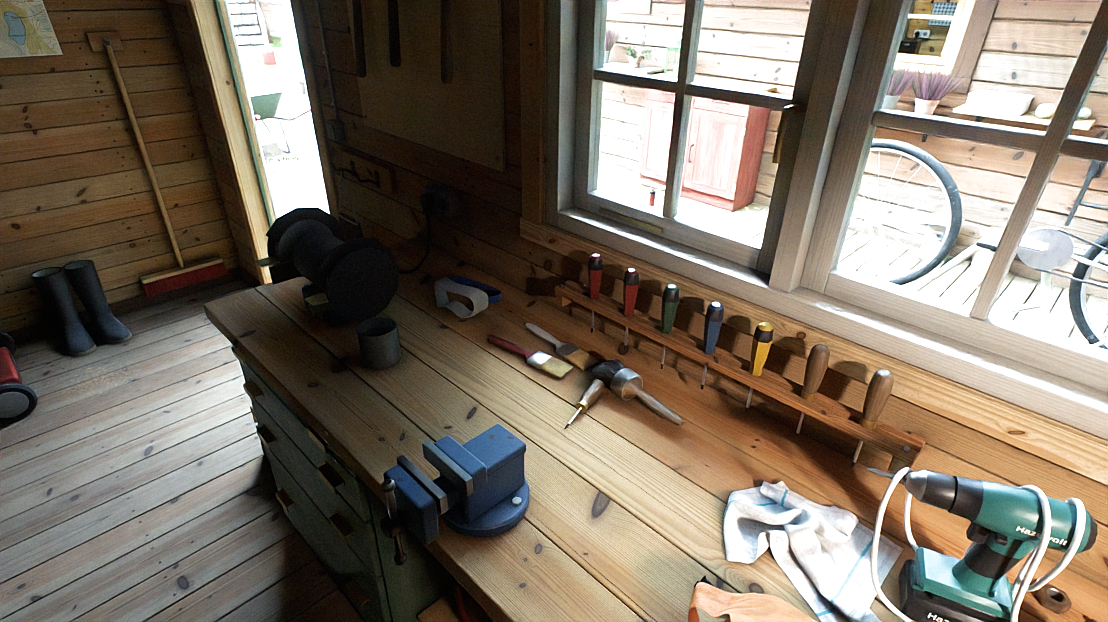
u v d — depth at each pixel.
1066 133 0.774
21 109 2.660
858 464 1.070
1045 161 0.797
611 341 1.411
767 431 1.142
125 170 3.014
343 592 1.803
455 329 1.449
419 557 1.482
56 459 2.274
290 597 1.788
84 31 2.712
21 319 2.927
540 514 0.962
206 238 3.382
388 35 1.648
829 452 1.095
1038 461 0.875
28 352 2.887
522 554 0.897
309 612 1.747
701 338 1.243
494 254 1.670
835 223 1.016
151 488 2.152
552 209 1.435
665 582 0.859
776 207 1.081
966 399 0.898
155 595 1.792
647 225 1.301
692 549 0.908
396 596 1.474
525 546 0.909
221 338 3.012
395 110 1.754
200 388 2.657
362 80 1.828
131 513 2.055
